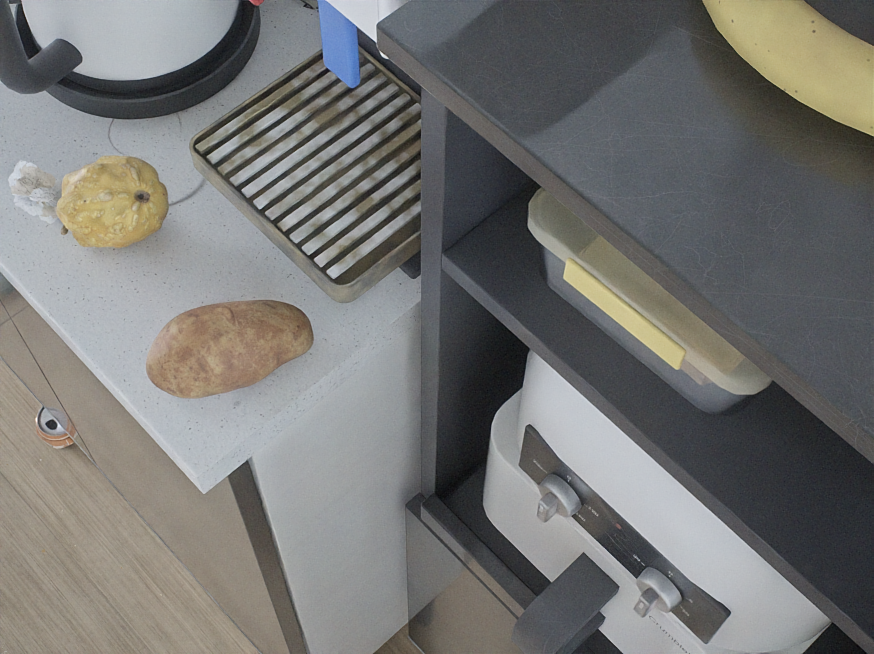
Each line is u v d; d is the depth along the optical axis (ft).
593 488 2.644
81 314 2.856
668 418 2.262
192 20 2.985
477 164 2.272
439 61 1.830
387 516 3.856
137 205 2.792
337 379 2.848
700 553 2.498
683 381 2.298
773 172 1.737
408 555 3.968
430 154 2.193
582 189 1.722
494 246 2.436
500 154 2.313
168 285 2.894
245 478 2.872
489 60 1.831
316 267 2.759
